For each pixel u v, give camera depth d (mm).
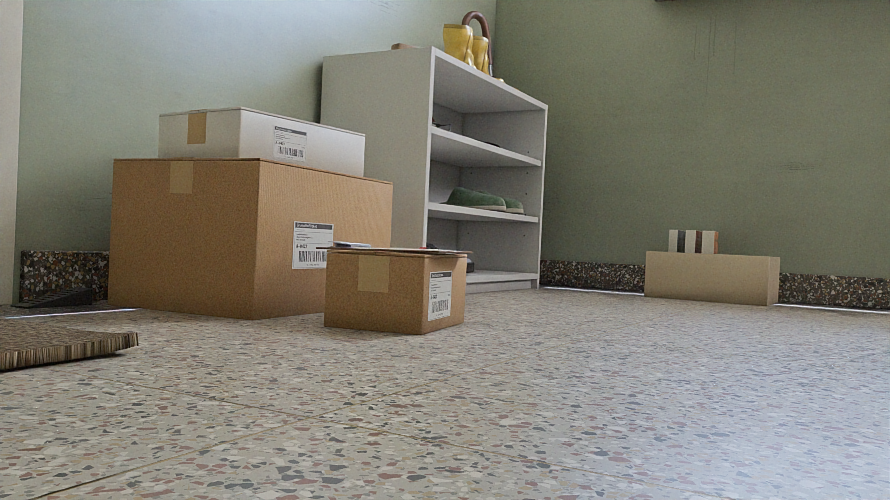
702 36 2333
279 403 573
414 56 1684
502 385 687
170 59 1428
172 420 508
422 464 433
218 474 400
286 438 475
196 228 1156
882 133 2102
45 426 481
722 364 887
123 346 752
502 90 2028
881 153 2102
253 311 1109
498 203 2045
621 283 2429
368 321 1049
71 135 1258
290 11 1719
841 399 701
